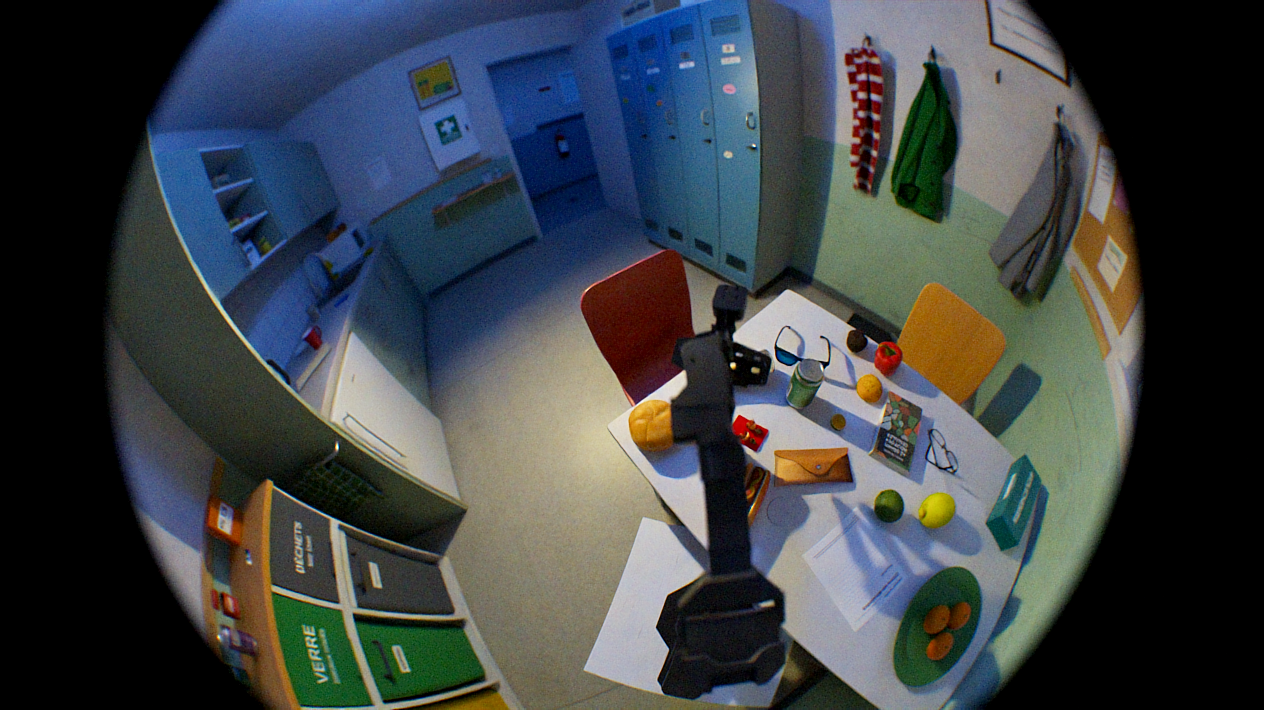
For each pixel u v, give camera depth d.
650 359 1.096
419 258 2.550
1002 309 0.654
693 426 0.283
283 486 0.523
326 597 0.296
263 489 0.321
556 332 2.040
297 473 0.562
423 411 1.420
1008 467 0.241
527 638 0.741
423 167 2.118
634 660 0.374
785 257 1.876
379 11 0.606
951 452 0.345
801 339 0.710
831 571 0.324
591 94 2.420
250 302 0.709
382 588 0.545
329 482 0.604
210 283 0.307
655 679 0.331
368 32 0.744
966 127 0.473
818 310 0.767
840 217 1.423
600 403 1.567
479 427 1.573
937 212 0.852
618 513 1.134
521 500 1.230
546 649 0.704
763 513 0.446
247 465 0.391
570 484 1.265
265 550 0.203
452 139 2.028
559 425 1.509
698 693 0.266
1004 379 0.611
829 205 1.447
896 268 1.233
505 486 1.292
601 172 3.181
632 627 0.437
